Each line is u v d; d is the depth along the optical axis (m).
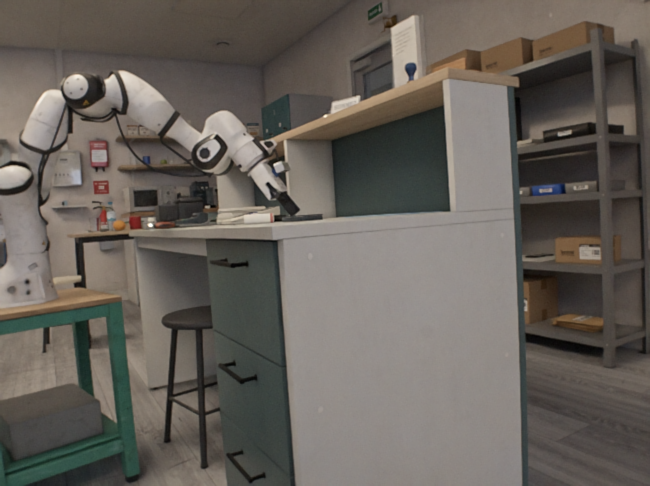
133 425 1.441
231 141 1.402
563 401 1.828
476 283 1.098
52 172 1.454
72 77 1.330
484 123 1.104
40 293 1.384
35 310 1.265
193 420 1.892
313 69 4.956
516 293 1.165
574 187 2.258
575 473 1.327
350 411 0.935
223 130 1.399
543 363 2.285
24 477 1.238
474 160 1.090
